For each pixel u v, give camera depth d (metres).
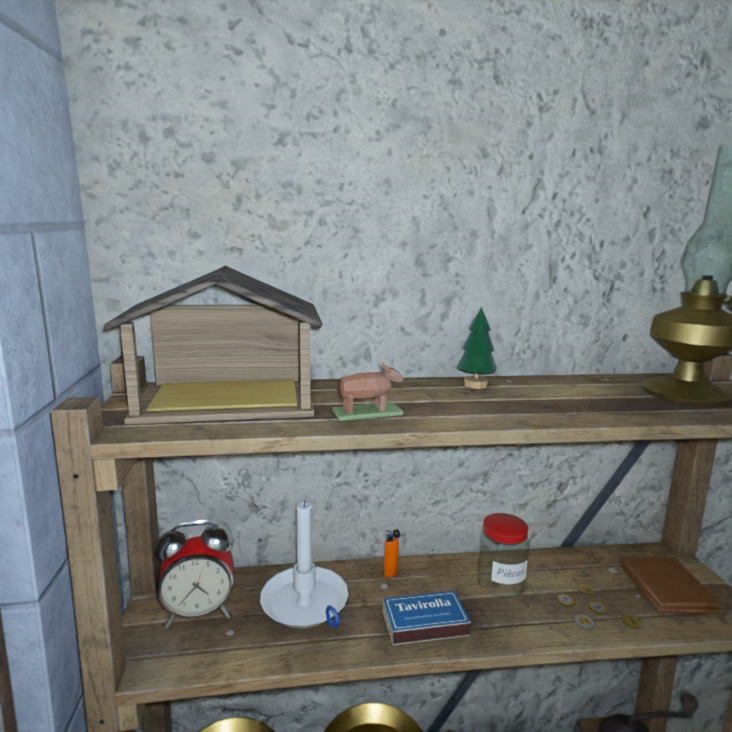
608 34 0.770
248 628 0.762
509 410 0.709
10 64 0.565
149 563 0.823
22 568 0.590
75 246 0.711
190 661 0.707
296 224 0.778
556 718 1.084
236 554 0.900
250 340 0.761
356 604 0.813
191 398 0.692
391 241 0.802
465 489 0.927
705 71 0.801
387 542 0.858
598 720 0.992
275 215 0.771
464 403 0.732
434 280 0.826
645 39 0.779
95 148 0.721
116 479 0.593
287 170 0.758
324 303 0.813
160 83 0.711
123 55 0.698
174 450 0.592
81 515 0.596
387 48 0.736
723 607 0.833
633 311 0.883
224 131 0.735
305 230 0.782
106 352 0.789
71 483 0.585
